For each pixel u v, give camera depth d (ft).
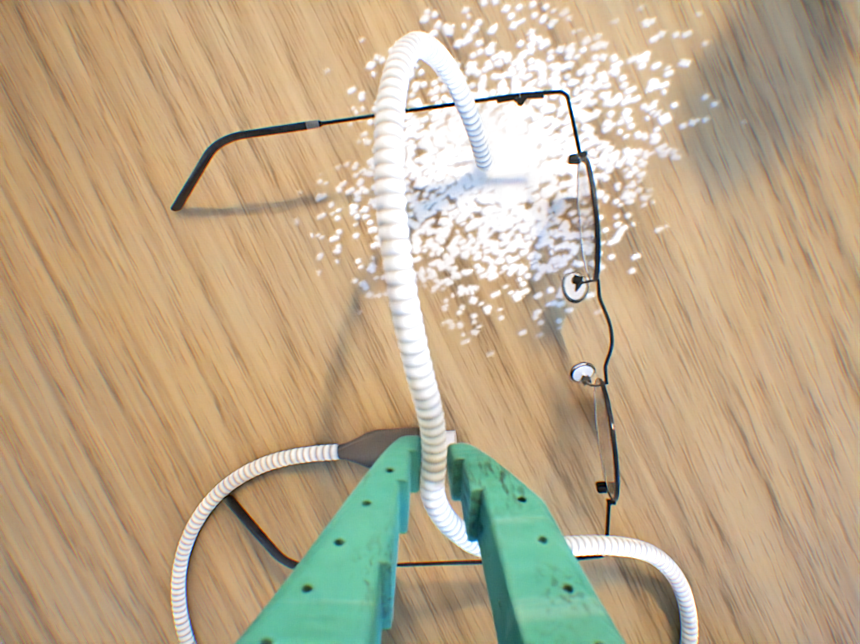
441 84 0.604
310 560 0.299
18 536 0.767
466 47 0.595
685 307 0.603
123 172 0.668
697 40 0.563
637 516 0.644
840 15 0.543
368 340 0.657
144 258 0.681
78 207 0.683
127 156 0.665
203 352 0.688
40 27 0.656
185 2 0.629
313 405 0.679
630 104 0.581
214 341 0.684
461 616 0.693
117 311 0.696
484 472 0.370
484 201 0.613
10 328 0.721
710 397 0.613
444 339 0.644
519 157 0.602
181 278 0.678
